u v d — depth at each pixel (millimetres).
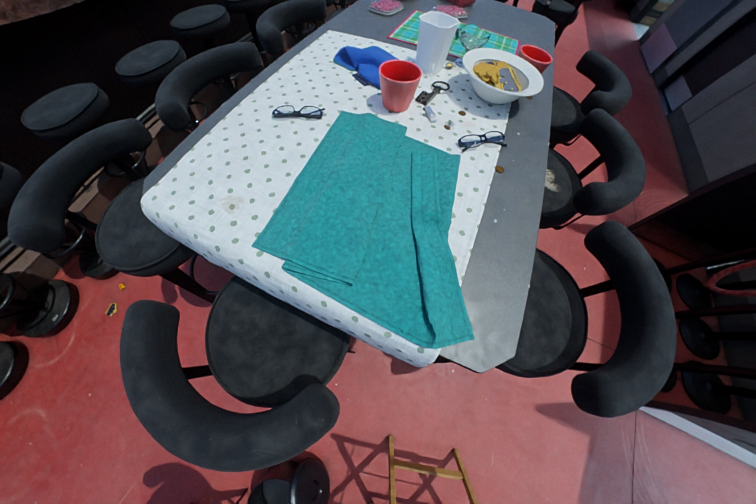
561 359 601
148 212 495
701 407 1181
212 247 461
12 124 1124
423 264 431
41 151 1265
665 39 2764
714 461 1087
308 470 977
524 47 657
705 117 1988
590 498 1020
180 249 729
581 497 1023
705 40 2281
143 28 1468
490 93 600
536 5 1770
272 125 593
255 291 651
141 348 402
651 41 3015
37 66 1120
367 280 430
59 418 1083
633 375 405
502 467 1091
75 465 1006
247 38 2146
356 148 542
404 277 436
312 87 663
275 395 554
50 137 982
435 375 1275
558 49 2917
